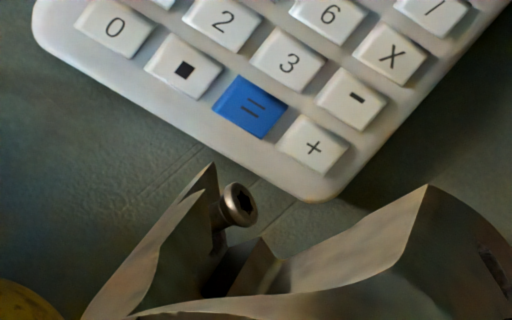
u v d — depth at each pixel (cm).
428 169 35.1
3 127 32.4
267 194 34.7
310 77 31.3
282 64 31.0
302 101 31.9
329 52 31.3
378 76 31.8
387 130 32.7
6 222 33.8
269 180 33.2
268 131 32.0
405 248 12.2
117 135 33.0
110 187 33.8
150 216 34.4
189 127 31.9
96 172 33.5
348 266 12.7
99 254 34.7
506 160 35.4
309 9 30.3
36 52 31.5
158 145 33.4
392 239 12.6
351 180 34.9
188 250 12.7
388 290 11.5
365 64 31.6
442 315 11.7
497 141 35.1
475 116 34.5
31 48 31.4
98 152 33.2
